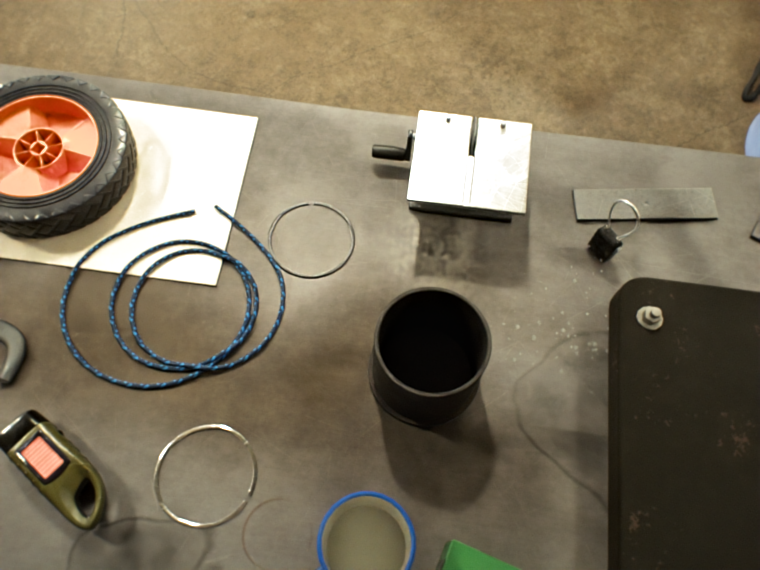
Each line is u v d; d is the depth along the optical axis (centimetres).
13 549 66.6
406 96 198.8
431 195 73.7
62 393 72.5
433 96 199.0
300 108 87.2
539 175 84.0
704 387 69.9
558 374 74.3
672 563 63.4
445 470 70.1
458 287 78.0
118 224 80.0
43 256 78.2
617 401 69.8
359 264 78.9
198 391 72.8
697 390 69.8
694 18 211.9
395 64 203.2
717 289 74.1
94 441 70.6
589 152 85.4
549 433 71.8
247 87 198.9
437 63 203.6
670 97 200.1
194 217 80.5
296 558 66.7
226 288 77.4
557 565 66.9
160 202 81.2
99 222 80.0
